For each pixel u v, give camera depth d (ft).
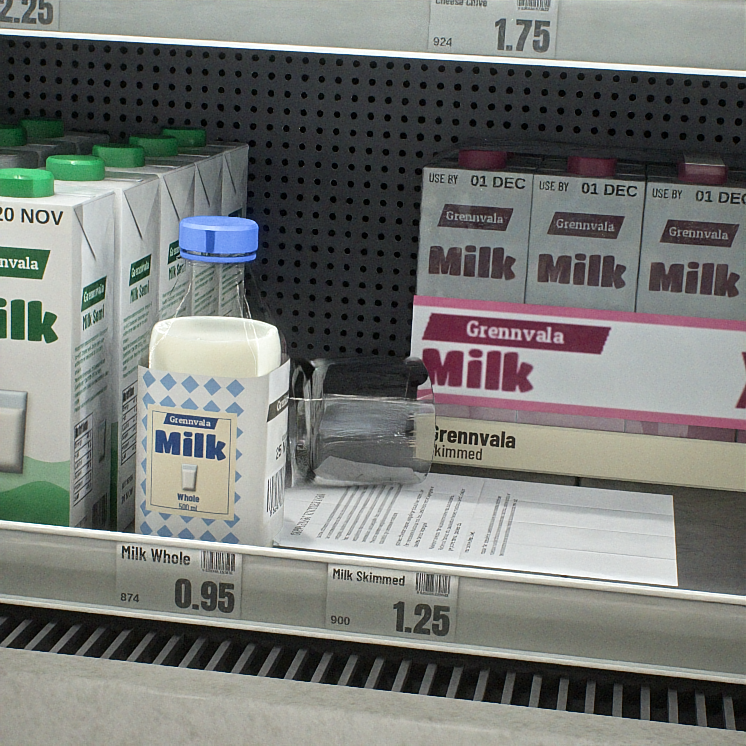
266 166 4.019
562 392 3.490
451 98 3.912
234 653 2.636
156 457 2.670
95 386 2.794
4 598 2.651
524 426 3.518
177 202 3.189
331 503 3.251
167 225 3.147
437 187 3.441
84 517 2.793
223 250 2.625
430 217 3.457
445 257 3.470
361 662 2.604
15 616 2.684
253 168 4.025
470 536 3.096
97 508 2.865
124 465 2.993
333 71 3.943
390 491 3.349
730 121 3.821
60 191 2.749
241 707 2.302
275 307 4.092
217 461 2.645
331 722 2.280
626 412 3.478
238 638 2.629
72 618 2.668
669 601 2.494
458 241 3.458
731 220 3.359
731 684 2.515
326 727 2.278
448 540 3.067
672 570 2.967
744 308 3.393
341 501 3.267
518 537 3.105
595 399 3.482
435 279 3.484
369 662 2.602
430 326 3.505
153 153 3.359
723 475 3.471
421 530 3.116
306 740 2.272
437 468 3.531
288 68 3.958
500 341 3.488
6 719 2.324
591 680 2.537
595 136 3.877
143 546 2.608
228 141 4.020
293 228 4.042
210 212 3.459
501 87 3.888
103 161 2.935
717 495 3.440
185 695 2.318
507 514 3.239
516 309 3.468
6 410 2.689
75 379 2.682
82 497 2.772
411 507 3.252
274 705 2.300
